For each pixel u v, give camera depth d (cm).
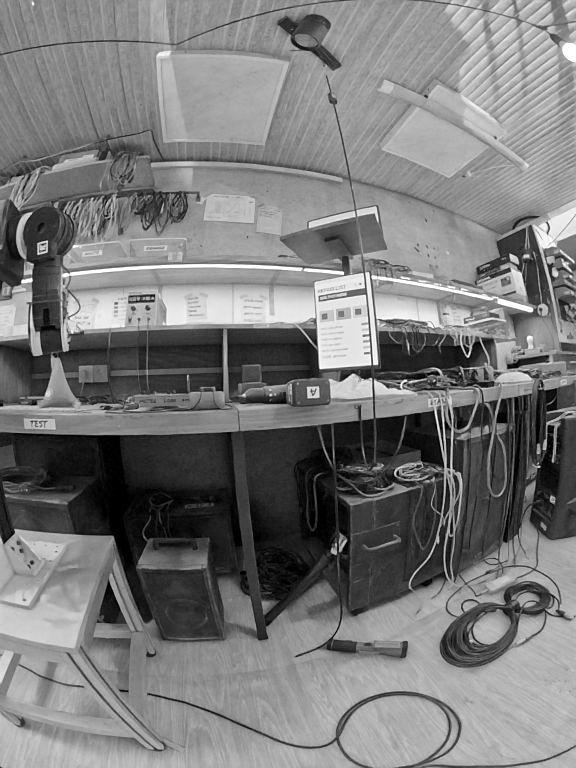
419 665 44.5
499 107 79.2
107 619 51.8
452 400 83.4
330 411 70.8
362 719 29.2
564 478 82.3
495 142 101.8
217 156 138.9
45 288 36.7
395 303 170.1
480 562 87.6
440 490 78.6
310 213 158.8
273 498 140.9
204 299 137.1
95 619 27.7
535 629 39.5
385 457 99.2
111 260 97.8
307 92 94.3
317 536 118.2
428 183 166.1
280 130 122.2
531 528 98.2
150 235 130.7
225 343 103.8
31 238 32.1
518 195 153.7
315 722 29.8
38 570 29.5
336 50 66.9
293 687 42.7
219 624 61.2
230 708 33.5
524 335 201.4
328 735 25.1
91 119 80.1
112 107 78.3
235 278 135.3
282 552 104.0
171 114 93.2
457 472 80.5
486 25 31.5
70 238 39.8
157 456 125.8
